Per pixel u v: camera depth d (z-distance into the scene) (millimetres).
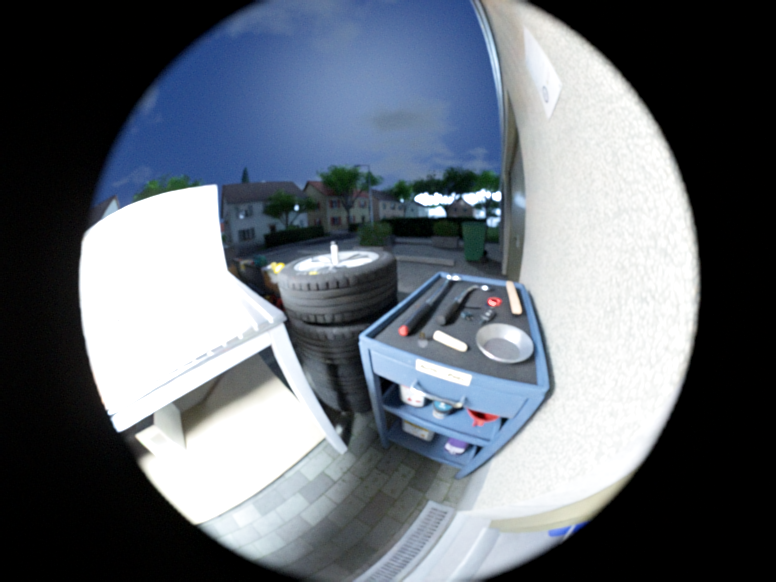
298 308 660
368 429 833
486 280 811
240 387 774
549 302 440
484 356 362
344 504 373
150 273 459
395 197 43971
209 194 807
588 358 161
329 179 20408
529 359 317
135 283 328
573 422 124
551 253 460
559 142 247
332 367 767
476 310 571
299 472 504
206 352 221
